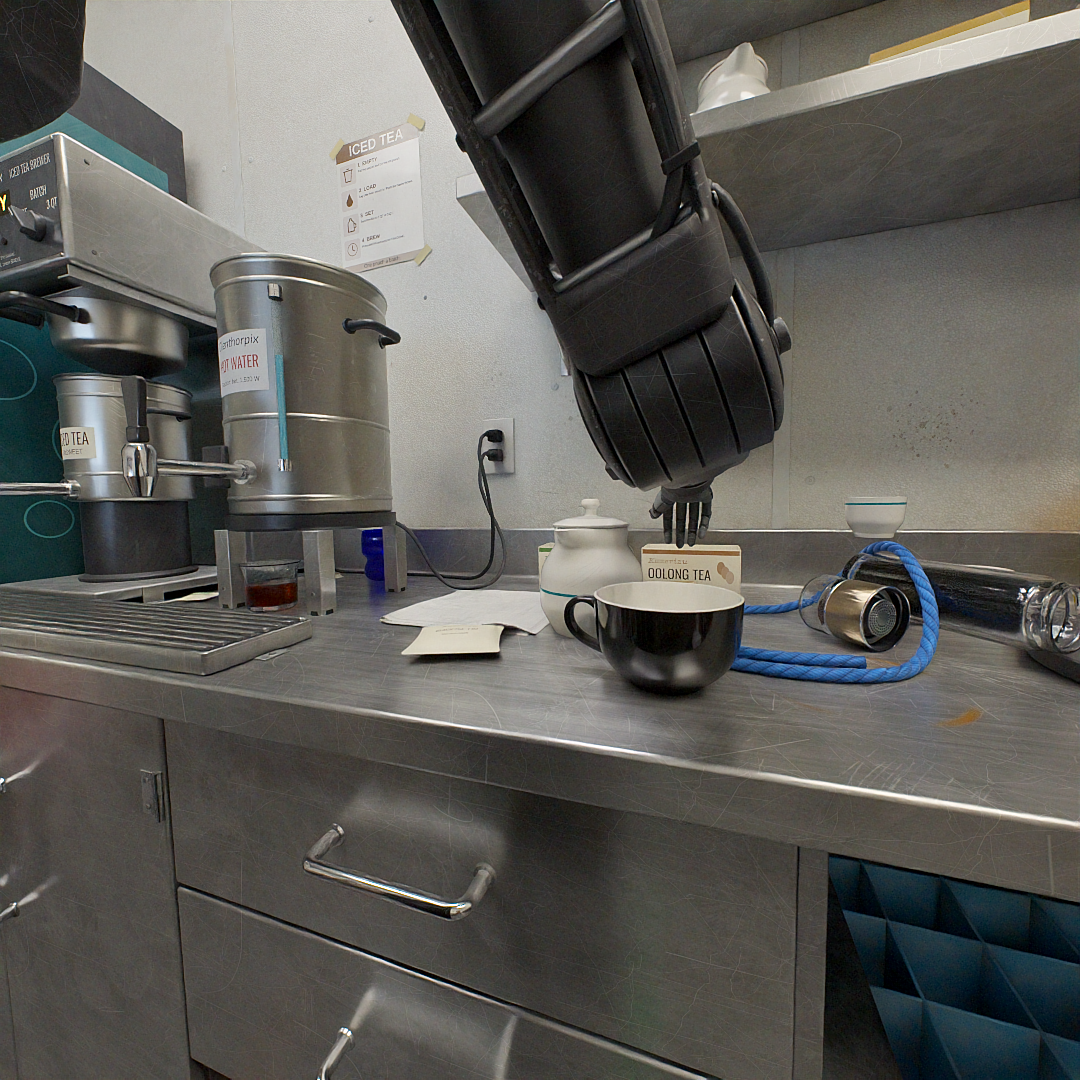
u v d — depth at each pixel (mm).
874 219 687
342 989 398
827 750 276
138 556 780
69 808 510
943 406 713
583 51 143
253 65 1085
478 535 950
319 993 407
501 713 331
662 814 273
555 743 293
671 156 155
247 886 427
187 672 418
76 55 162
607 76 151
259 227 1115
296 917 409
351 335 659
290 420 621
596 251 178
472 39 150
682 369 187
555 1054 334
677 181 157
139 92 1209
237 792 421
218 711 390
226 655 429
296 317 615
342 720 347
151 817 465
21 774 537
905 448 733
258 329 609
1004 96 478
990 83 463
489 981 348
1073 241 652
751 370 181
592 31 140
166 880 464
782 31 740
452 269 961
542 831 324
